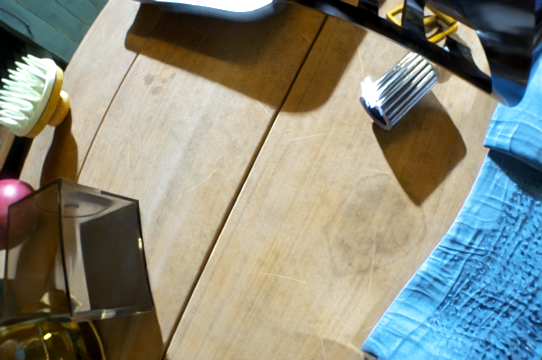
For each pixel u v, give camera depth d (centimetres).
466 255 13.6
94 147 24.7
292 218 17.8
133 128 23.3
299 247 17.3
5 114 22.9
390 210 16.1
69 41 115.0
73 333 20.9
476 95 15.5
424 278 14.2
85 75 28.2
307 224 17.4
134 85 24.5
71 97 28.3
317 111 18.6
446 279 13.8
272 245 17.8
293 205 17.9
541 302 11.9
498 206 13.5
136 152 22.6
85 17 116.2
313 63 19.4
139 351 19.1
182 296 18.9
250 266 18.0
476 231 13.6
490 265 13.1
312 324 16.1
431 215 15.3
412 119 16.7
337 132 18.0
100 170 23.8
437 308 13.6
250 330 17.1
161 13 25.9
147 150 22.3
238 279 18.0
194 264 19.1
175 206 20.4
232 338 17.3
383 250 15.8
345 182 17.2
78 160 25.3
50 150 27.8
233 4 18.5
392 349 13.8
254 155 19.4
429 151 16.0
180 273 19.3
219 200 19.5
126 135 23.4
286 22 20.8
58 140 27.4
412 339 13.6
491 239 13.3
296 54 19.9
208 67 22.1
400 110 15.2
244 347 17.0
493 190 13.8
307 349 15.8
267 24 21.3
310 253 17.0
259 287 17.5
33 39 100.1
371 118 17.5
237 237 18.6
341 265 16.3
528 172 13.3
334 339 15.5
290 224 17.7
